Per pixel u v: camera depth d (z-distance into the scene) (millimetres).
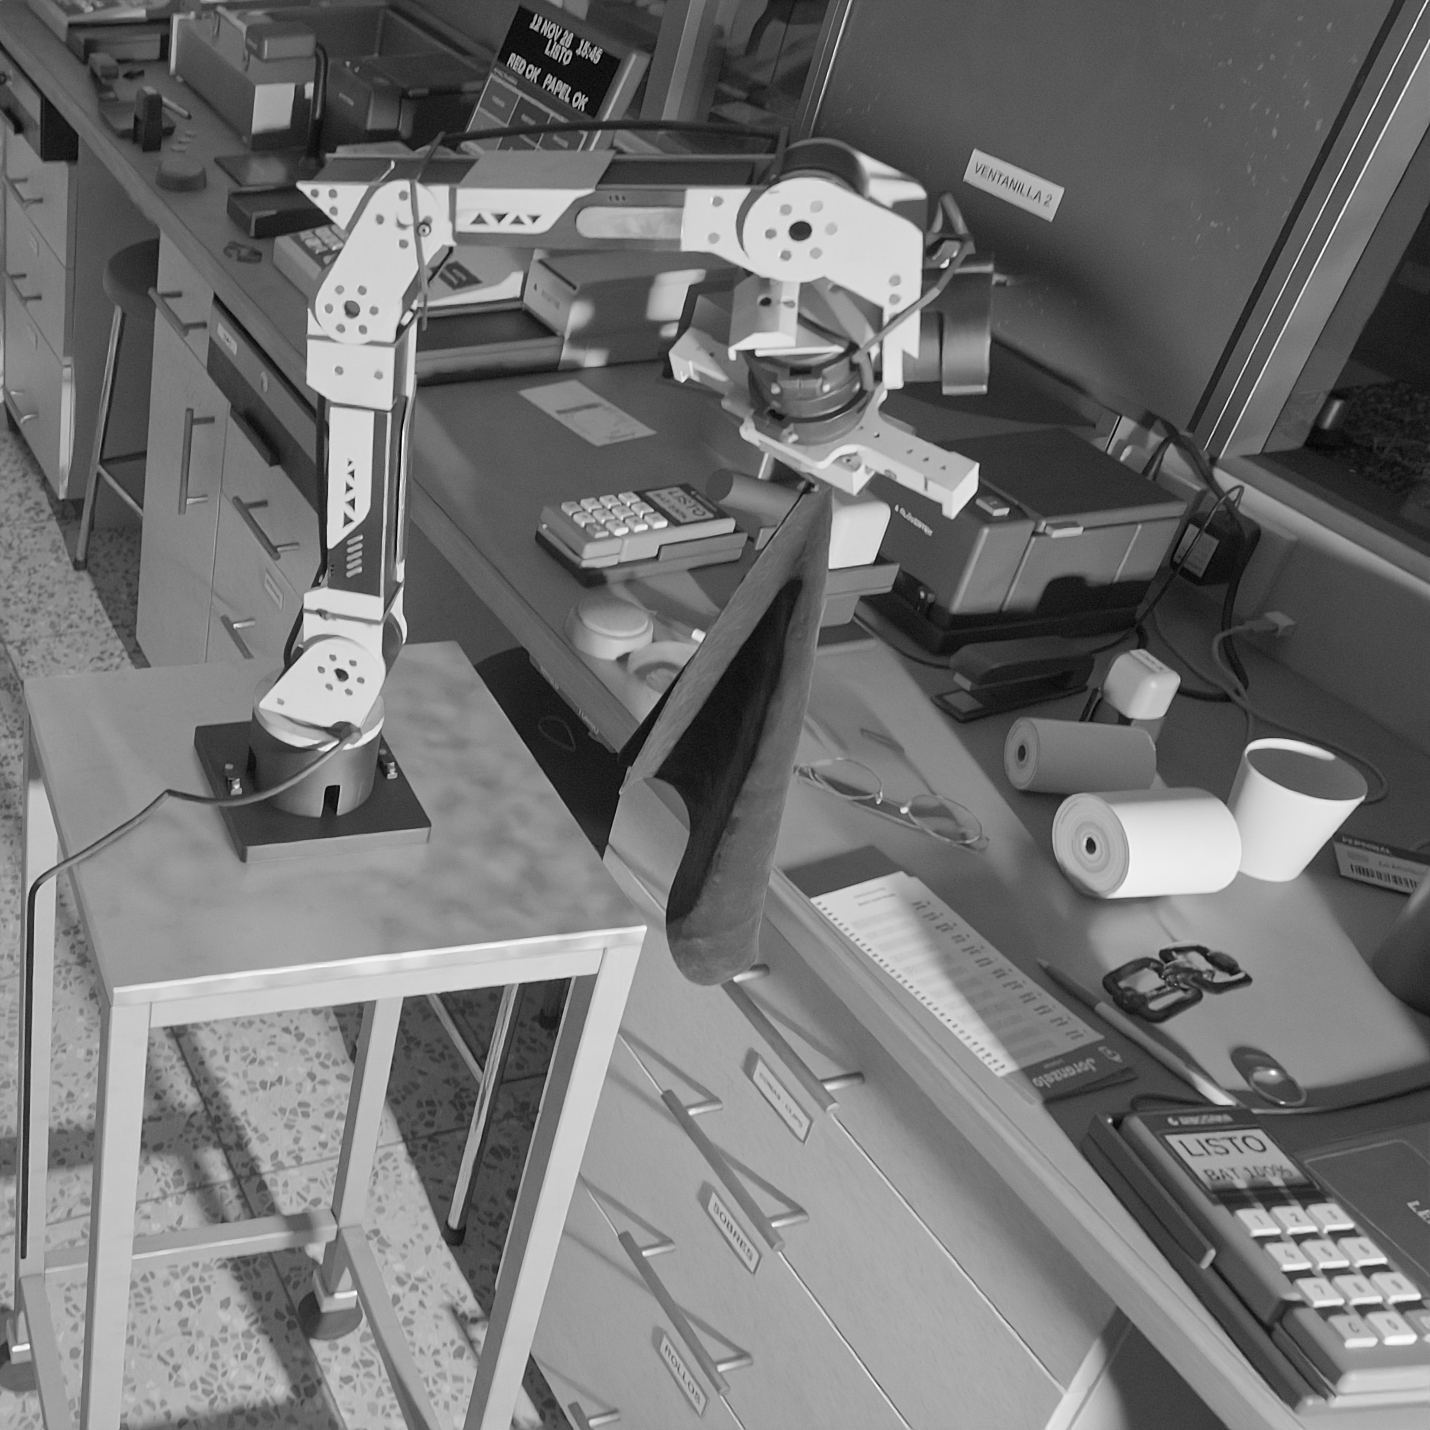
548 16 2055
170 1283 1997
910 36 1817
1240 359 1508
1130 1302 1012
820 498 1117
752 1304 1450
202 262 2236
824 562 1131
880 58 1859
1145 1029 1162
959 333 899
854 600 1514
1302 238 1447
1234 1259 977
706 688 1235
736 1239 1454
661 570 1608
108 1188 1203
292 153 2552
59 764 1282
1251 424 1524
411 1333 1960
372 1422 1872
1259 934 1244
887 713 1444
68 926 2470
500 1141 2187
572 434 1847
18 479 3563
